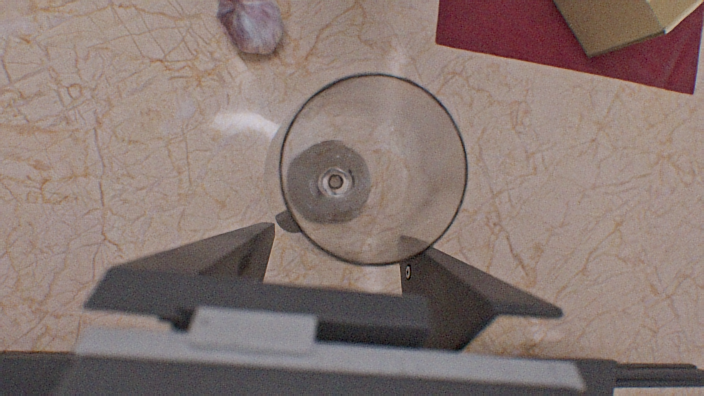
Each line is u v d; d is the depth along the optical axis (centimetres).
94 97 27.8
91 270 28.3
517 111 34.8
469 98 33.8
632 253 38.1
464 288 9.0
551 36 35.1
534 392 6.2
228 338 5.7
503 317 35.5
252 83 30.0
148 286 6.6
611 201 37.3
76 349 5.7
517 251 35.5
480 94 34.0
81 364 5.5
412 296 6.8
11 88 26.7
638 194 38.0
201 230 29.7
